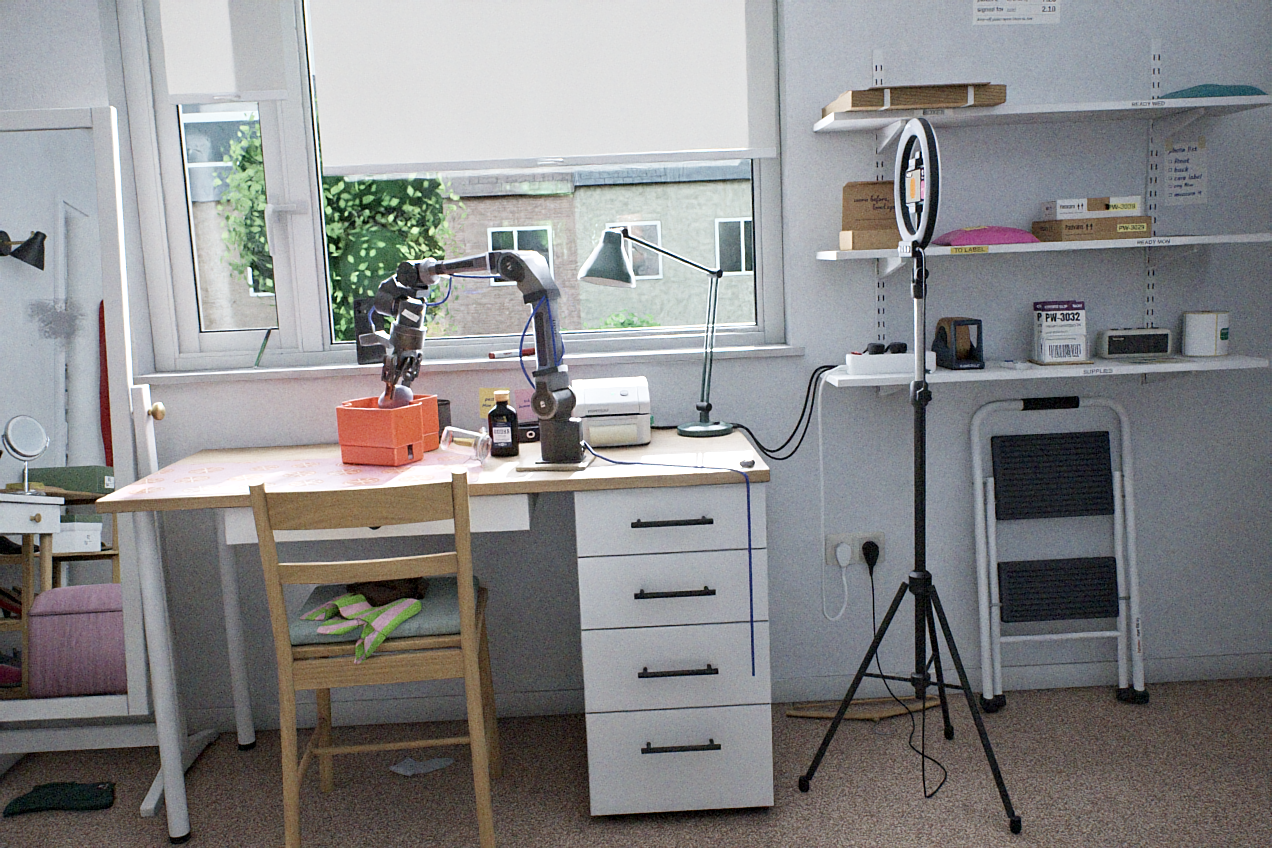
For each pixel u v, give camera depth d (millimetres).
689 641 2282
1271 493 2912
